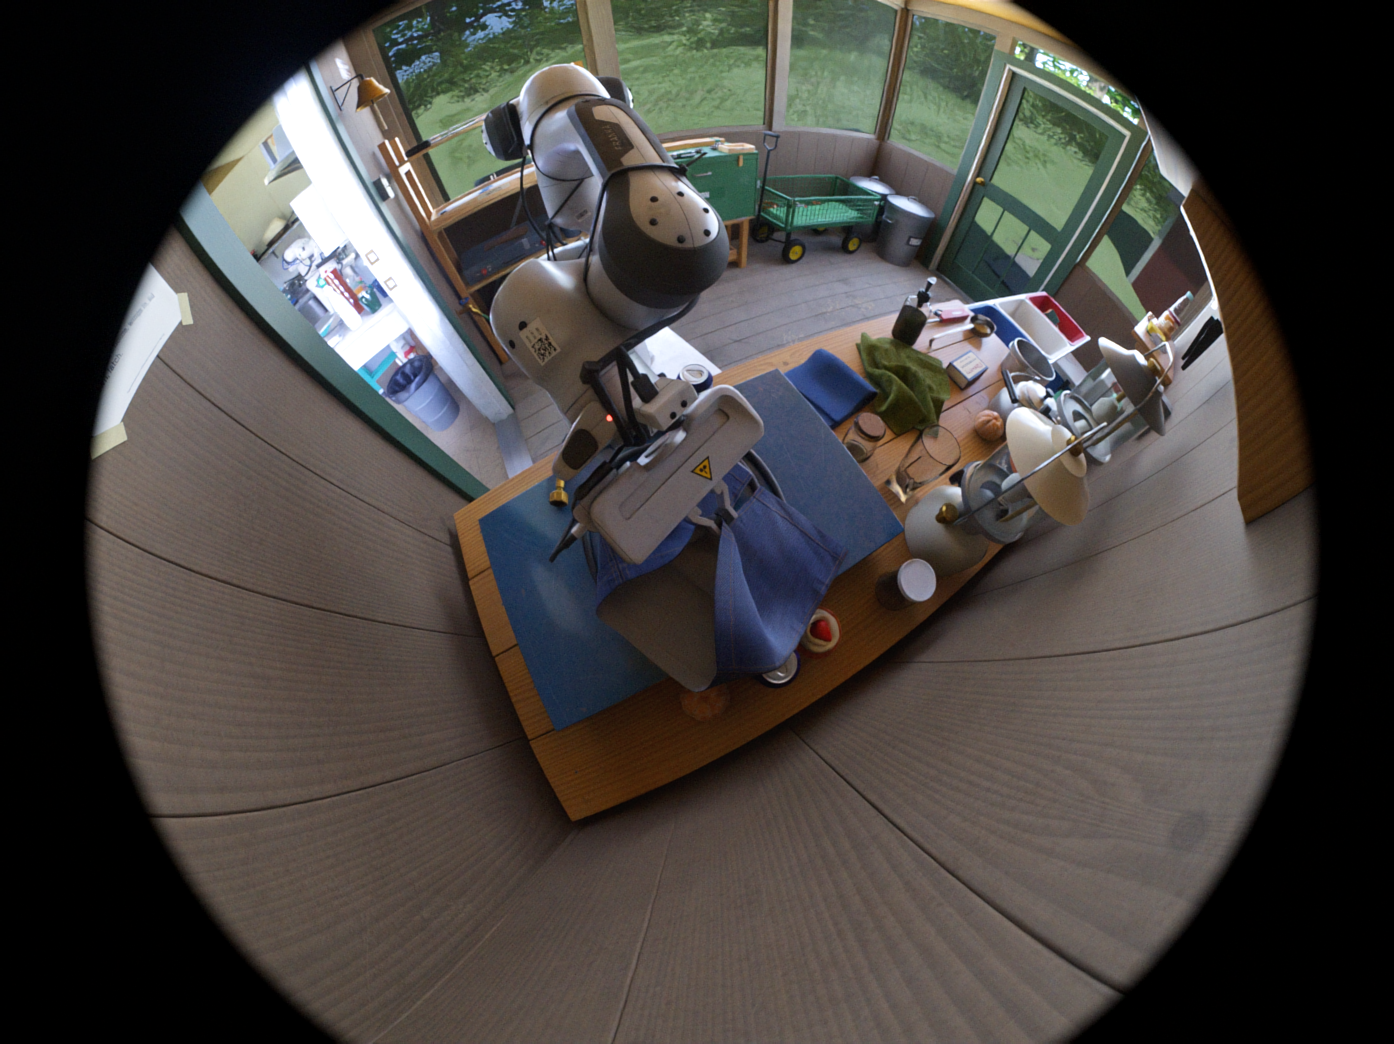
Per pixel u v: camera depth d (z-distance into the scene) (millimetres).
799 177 1692
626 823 401
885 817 178
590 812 437
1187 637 70
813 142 1465
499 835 306
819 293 1911
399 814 200
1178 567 106
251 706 107
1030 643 238
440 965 102
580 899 220
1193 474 127
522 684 500
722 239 200
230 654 103
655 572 408
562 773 457
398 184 611
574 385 260
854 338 700
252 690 114
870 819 183
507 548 460
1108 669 124
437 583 490
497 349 1704
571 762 462
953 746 200
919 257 2082
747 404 338
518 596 439
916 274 2046
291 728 139
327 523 283
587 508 314
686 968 107
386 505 424
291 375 238
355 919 76
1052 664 185
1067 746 110
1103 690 115
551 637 422
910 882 108
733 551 369
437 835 225
